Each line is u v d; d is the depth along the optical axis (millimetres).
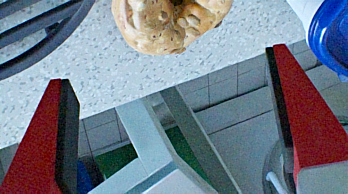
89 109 467
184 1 425
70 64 428
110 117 1850
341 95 1993
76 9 376
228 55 491
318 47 392
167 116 1959
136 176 752
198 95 1953
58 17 374
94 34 419
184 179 749
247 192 1764
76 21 382
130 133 786
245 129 1919
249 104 1990
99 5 404
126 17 386
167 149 749
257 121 1938
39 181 135
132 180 752
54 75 429
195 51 472
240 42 487
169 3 407
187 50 468
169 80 482
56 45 388
